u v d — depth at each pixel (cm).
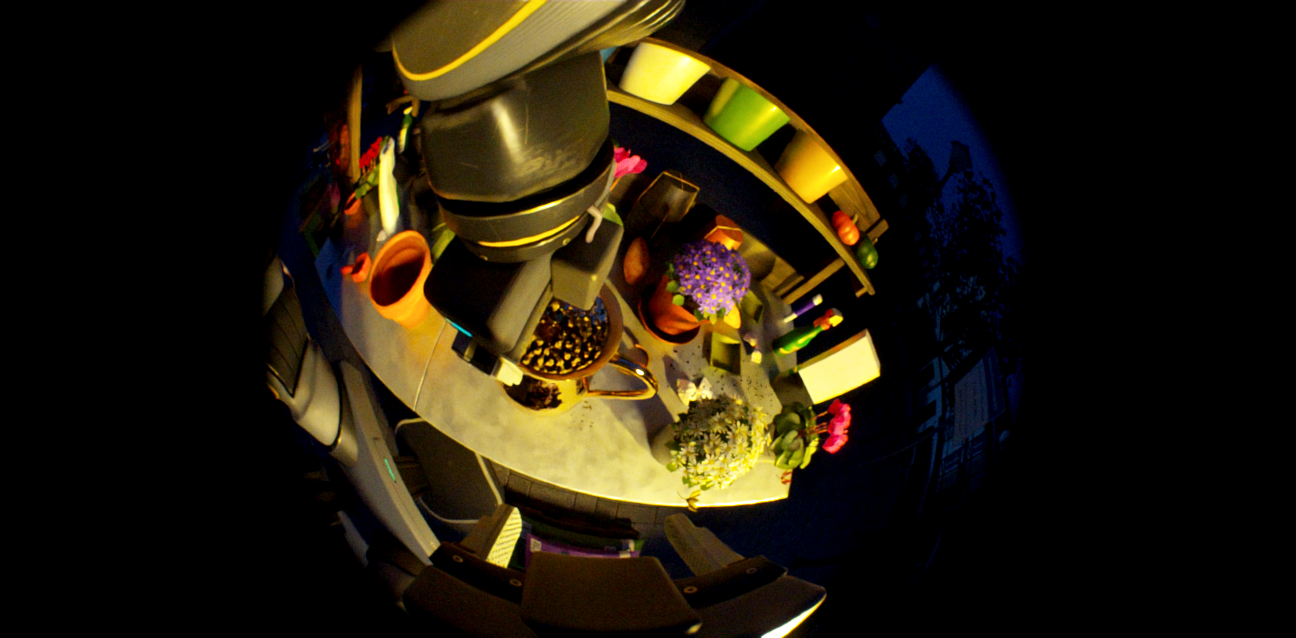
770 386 61.4
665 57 21.5
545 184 5.7
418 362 29.1
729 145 33.1
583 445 37.5
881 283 355.7
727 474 28.7
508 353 10.0
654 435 43.1
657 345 52.3
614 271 55.9
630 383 46.2
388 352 25.4
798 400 55.6
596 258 10.5
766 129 30.3
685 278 39.8
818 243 346.0
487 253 7.7
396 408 67.5
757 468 48.5
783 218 332.8
